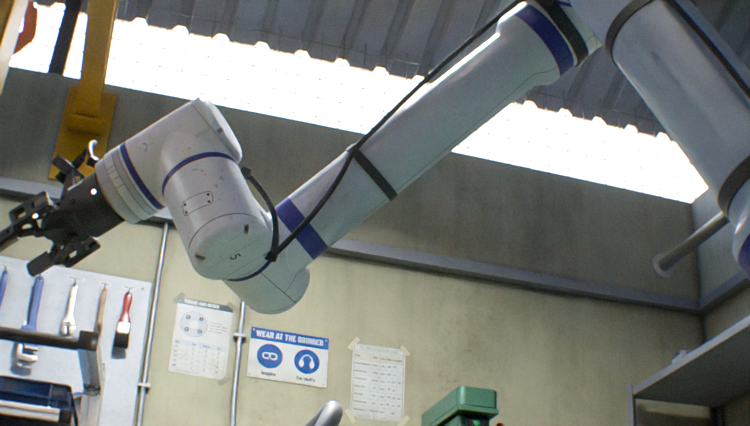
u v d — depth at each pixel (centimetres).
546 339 421.2
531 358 415.1
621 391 421.1
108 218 128.8
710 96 104.7
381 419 384.0
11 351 349.8
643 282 449.3
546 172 459.5
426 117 133.2
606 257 449.0
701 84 105.7
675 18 110.4
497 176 450.1
